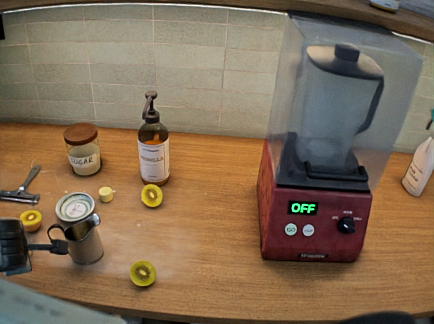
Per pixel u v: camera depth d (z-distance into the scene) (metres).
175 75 0.959
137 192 0.853
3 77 0.974
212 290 0.647
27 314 0.124
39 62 0.942
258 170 0.951
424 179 0.852
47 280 0.628
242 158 0.991
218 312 0.609
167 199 0.840
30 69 0.957
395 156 1.053
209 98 1.000
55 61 0.941
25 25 0.866
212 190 0.876
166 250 0.717
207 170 0.938
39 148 0.974
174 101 1.012
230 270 0.687
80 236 0.681
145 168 0.834
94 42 0.903
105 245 0.715
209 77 0.958
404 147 1.062
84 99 1.020
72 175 0.887
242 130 1.064
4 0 0.609
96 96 1.012
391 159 1.038
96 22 0.866
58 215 0.739
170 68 0.947
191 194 0.860
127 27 0.874
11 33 0.880
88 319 0.151
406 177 0.915
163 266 0.684
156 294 0.631
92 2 0.637
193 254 0.714
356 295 0.643
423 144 0.840
